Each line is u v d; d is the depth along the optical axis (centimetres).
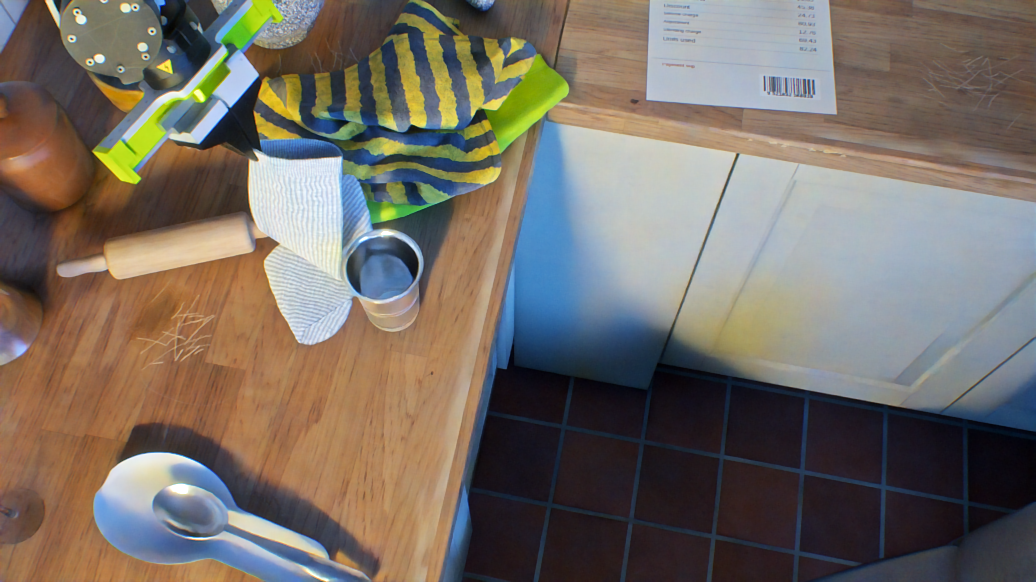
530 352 182.3
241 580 84.0
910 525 177.5
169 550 83.7
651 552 174.8
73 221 99.4
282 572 83.5
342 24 111.2
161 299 95.7
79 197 100.0
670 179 121.5
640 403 187.2
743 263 136.5
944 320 140.4
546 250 144.7
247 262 97.6
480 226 99.7
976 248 122.1
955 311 137.4
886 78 108.7
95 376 92.1
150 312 95.1
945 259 125.8
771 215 124.1
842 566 174.1
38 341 93.6
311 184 83.3
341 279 94.0
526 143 104.3
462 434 90.0
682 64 109.1
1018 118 106.5
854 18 112.5
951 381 158.0
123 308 95.2
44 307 95.2
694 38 110.7
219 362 92.9
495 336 96.6
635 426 185.1
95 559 84.7
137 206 100.3
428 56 103.2
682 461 182.2
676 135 107.8
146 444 89.2
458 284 96.8
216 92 75.3
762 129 105.5
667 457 182.5
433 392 91.8
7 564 84.4
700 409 186.8
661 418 185.9
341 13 111.9
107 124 104.8
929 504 179.2
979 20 112.6
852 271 133.0
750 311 150.2
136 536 84.2
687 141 108.4
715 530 176.6
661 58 109.4
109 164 71.7
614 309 158.5
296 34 107.3
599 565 173.7
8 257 97.5
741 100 107.0
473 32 110.9
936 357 153.0
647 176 121.9
